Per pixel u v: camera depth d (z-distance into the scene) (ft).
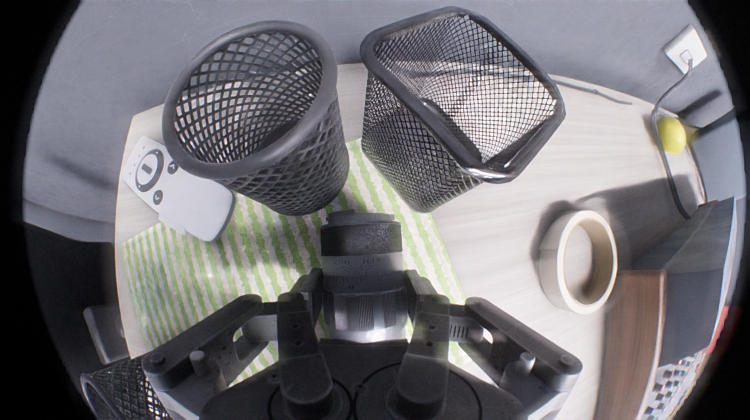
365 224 0.384
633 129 0.772
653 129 0.757
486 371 0.242
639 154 0.740
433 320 0.239
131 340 0.397
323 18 0.516
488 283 0.550
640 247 0.629
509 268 0.563
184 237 0.492
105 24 0.215
